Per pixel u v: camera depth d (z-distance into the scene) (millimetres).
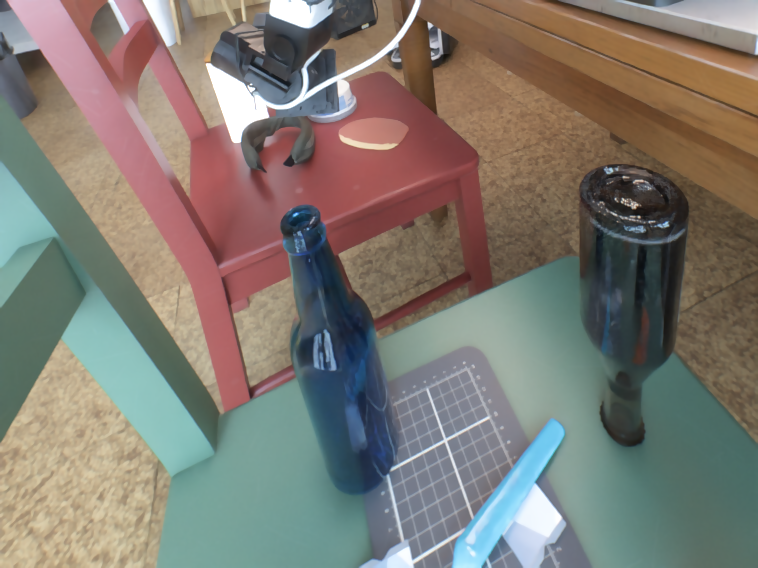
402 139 774
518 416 381
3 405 235
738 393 778
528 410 384
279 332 982
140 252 1268
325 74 675
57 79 2702
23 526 761
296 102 577
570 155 1389
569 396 390
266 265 613
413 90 1050
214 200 698
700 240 1054
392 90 956
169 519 357
